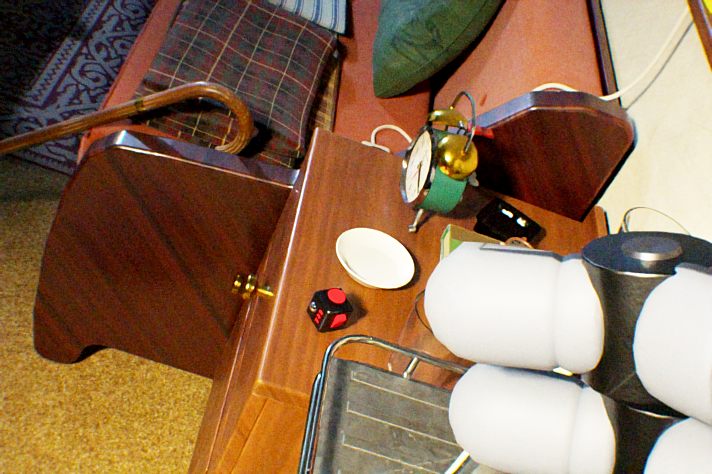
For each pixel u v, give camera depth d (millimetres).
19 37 2224
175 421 1644
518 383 97
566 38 1432
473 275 88
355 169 1223
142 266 1485
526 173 1320
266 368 942
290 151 1463
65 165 1980
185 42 1543
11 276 1739
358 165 1231
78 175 1387
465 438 99
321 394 630
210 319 1544
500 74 1501
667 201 1173
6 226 1818
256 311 1203
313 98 1608
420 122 1737
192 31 1573
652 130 1285
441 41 1669
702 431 87
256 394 940
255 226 1417
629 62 1446
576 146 1286
